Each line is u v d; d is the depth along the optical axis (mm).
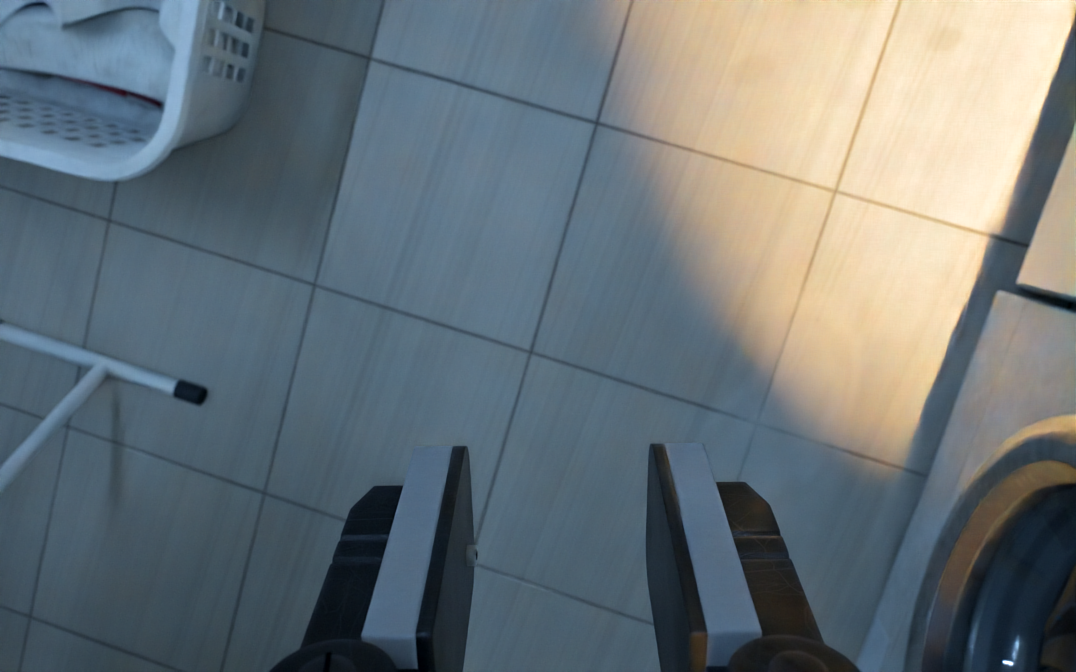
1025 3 1106
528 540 1289
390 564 91
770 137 1169
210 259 1298
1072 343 903
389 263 1262
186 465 1348
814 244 1180
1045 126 1122
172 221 1298
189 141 1141
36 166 1315
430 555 92
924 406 1188
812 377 1203
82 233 1320
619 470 1257
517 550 1294
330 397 1301
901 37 1130
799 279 1188
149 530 1371
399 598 86
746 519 104
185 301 1312
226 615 1373
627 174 1200
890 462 1204
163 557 1374
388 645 82
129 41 1143
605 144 1199
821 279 1184
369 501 108
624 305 1224
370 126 1239
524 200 1224
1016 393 993
